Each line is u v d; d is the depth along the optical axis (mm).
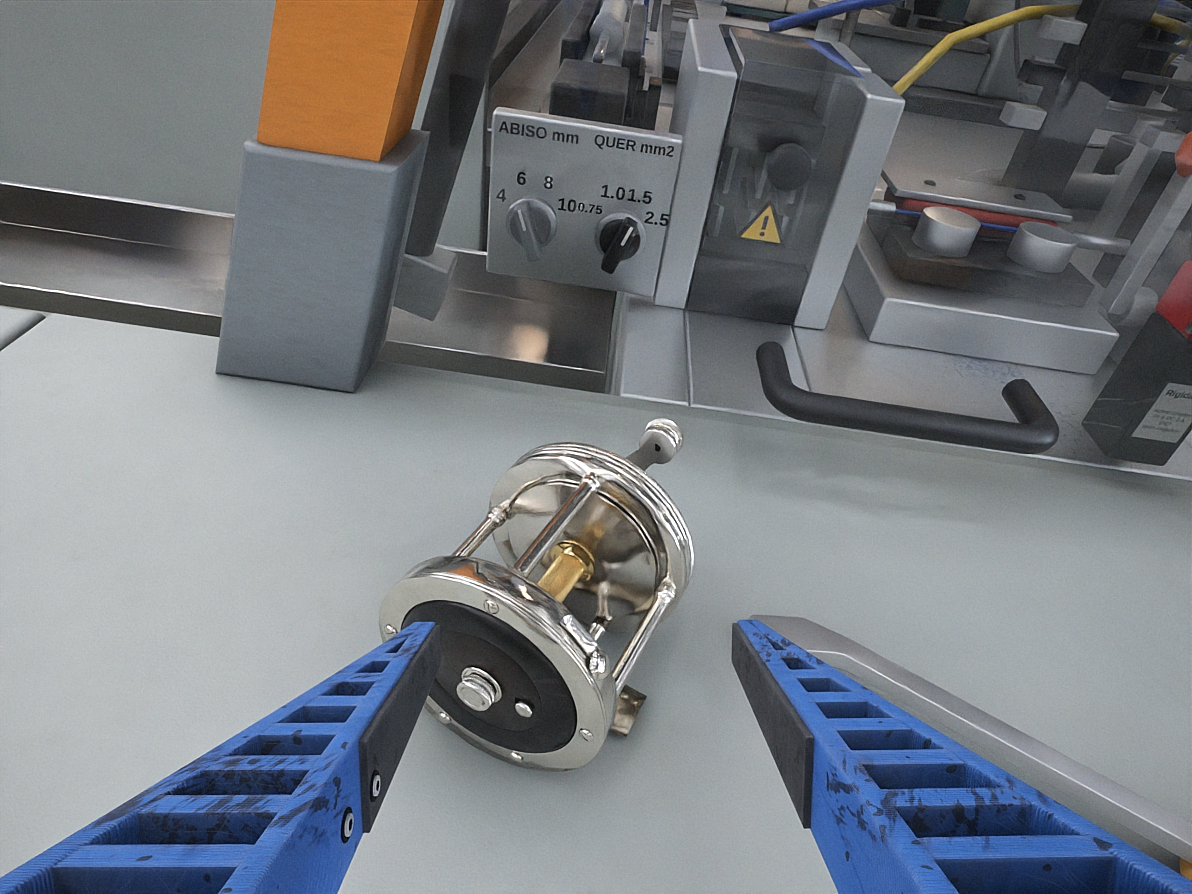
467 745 215
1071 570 309
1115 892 71
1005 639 274
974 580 297
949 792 82
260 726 99
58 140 703
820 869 201
